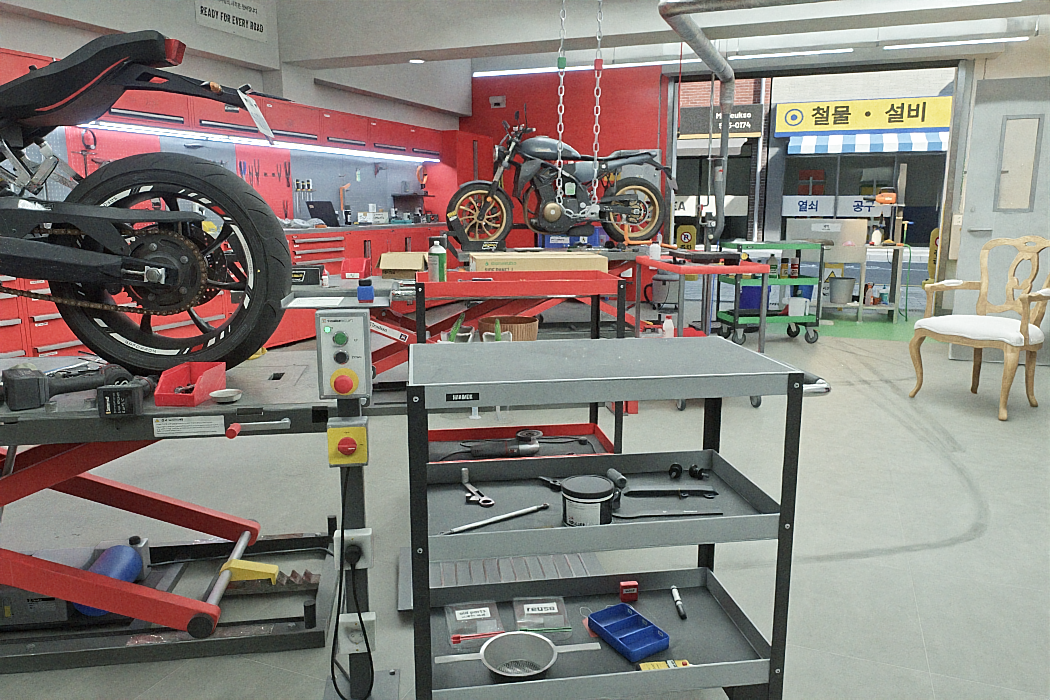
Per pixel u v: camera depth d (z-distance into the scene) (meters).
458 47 5.807
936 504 3.036
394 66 8.046
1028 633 2.122
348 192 7.721
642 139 9.042
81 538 2.713
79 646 1.964
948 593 2.340
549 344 1.749
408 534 2.751
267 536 2.609
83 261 1.908
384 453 3.645
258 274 2.047
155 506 2.480
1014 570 2.488
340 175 7.579
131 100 5.001
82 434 1.787
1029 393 4.485
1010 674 1.936
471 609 1.805
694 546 2.659
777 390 1.467
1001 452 3.677
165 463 3.499
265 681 1.902
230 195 1.994
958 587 2.377
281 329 6.245
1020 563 2.537
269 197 6.657
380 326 4.226
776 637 1.562
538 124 9.484
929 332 4.554
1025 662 1.987
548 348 1.700
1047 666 1.970
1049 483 3.268
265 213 2.051
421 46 5.916
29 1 4.439
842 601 2.291
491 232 9.899
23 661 1.929
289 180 6.856
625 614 1.822
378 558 2.564
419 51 5.959
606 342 1.775
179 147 5.718
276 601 2.285
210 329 2.125
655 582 1.958
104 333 2.019
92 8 4.809
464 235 6.639
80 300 1.974
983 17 4.848
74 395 1.962
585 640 1.729
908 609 2.247
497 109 9.650
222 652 2.006
